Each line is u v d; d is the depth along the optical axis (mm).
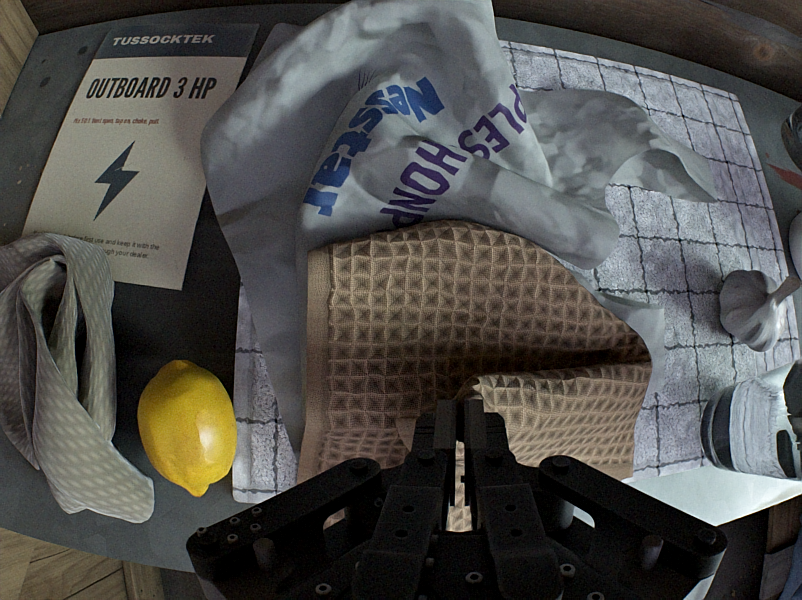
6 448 233
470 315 259
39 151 291
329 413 235
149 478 243
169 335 272
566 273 260
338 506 119
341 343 242
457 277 250
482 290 255
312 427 235
